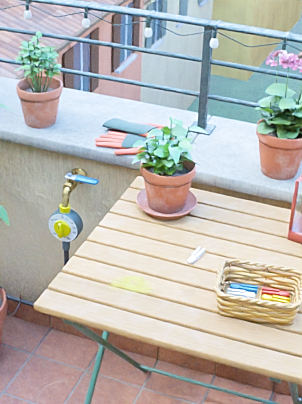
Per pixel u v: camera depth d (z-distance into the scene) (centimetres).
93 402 234.2
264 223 193.3
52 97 220.7
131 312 163.0
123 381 242.9
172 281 172.7
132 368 248.1
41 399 234.2
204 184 209.4
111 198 227.3
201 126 228.4
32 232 245.6
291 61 188.8
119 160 215.3
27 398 234.3
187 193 193.2
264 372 148.5
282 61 189.5
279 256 181.1
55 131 225.4
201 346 153.2
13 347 254.4
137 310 162.4
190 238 186.4
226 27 209.4
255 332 157.3
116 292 167.4
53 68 238.0
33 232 245.4
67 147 219.7
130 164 214.6
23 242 249.2
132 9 219.8
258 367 148.6
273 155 200.5
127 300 165.1
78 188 230.0
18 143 225.5
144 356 253.2
